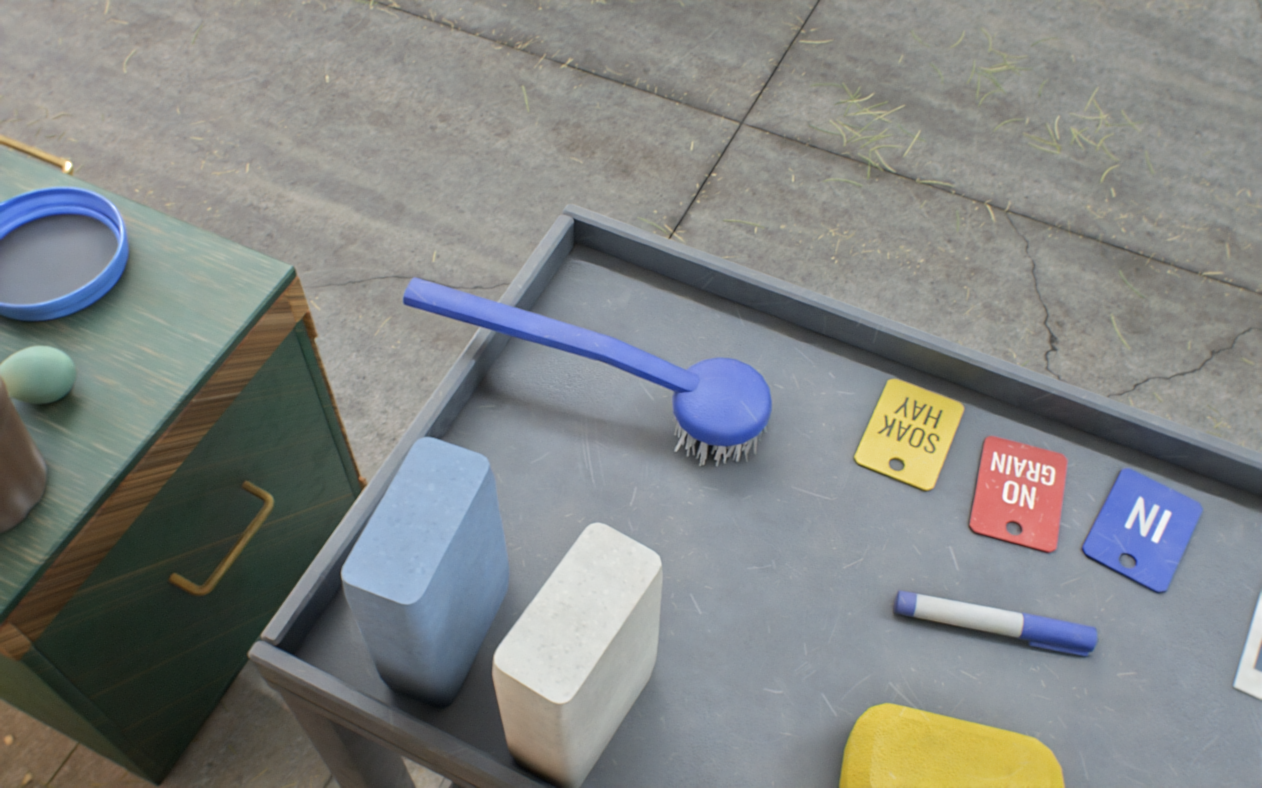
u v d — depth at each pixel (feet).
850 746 2.354
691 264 3.121
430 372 6.277
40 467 3.721
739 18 7.986
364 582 2.099
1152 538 2.758
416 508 2.186
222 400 4.202
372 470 5.927
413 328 6.446
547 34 7.875
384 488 2.703
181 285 4.252
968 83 7.627
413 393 6.199
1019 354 6.378
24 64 7.658
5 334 4.118
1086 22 7.988
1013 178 7.139
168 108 7.432
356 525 2.644
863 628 2.634
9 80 7.569
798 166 7.184
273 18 7.946
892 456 2.882
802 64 7.721
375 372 6.274
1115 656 2.601
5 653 3.667
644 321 3.128
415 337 6.411
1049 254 6.791
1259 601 2.672
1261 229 6.915
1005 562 2.731
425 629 2.175
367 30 7.883
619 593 2.091
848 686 2.556
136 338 4.113
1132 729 2.507
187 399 4.001
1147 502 2.814
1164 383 6.275
